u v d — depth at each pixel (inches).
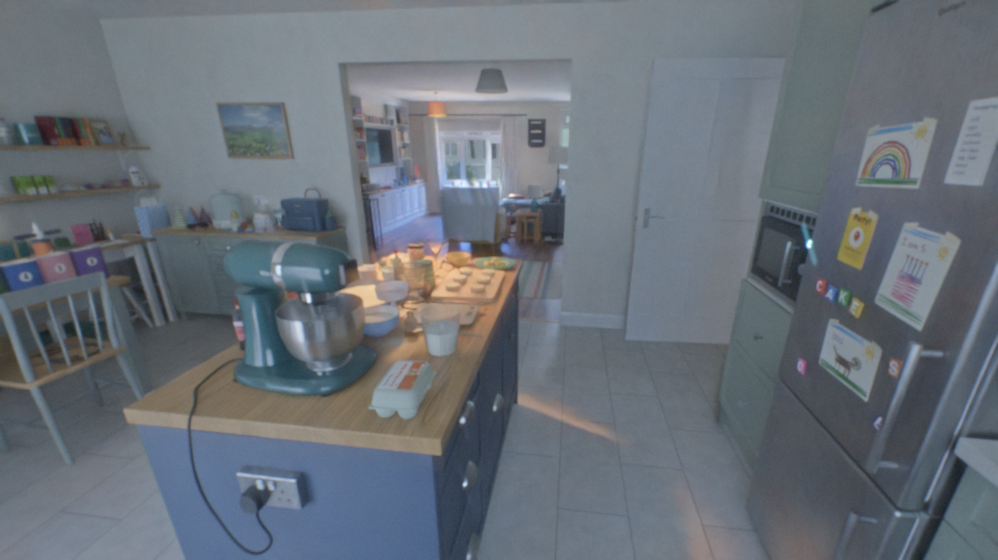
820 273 49.08
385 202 281.32
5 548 59.73
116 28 125.05
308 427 33.24
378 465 33.53
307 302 37.05
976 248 30.46
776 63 99.18
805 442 50.41
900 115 38.18
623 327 134.58
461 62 118.07
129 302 134.36
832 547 44.59
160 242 127.71
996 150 29.36
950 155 32.92
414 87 260.16
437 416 34.68
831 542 44.79
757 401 70.23
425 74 213.65
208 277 129.61
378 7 111.97
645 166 109.26
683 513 66.53
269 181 134.81
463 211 217.41
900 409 36.56
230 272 37.40
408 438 32.19
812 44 58.98
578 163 120.21
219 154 134.02
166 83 128.60
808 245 57.54
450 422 34.40
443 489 36.15
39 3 110.83
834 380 45.61
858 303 41.95
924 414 34.12
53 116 109.41
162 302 148.08
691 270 117.60
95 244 118.84
